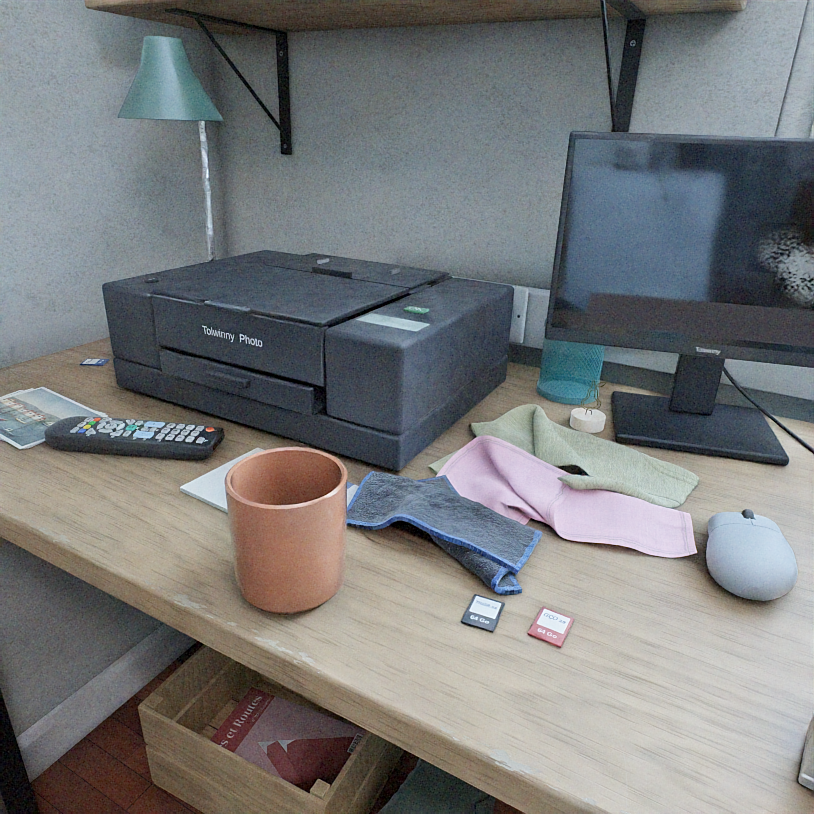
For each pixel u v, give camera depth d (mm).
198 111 773
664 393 863
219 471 623
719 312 704
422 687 395
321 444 666
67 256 955
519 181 919
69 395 793
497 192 940
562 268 731
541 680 403
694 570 511
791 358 703
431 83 933
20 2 823
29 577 1019
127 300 742
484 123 915
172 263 1130
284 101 1058
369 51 963
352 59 981
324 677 402
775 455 677
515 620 452
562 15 792
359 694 391
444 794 901
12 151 854
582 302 739
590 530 547
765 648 435
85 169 950
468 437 720
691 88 778
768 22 721
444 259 1019
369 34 954
